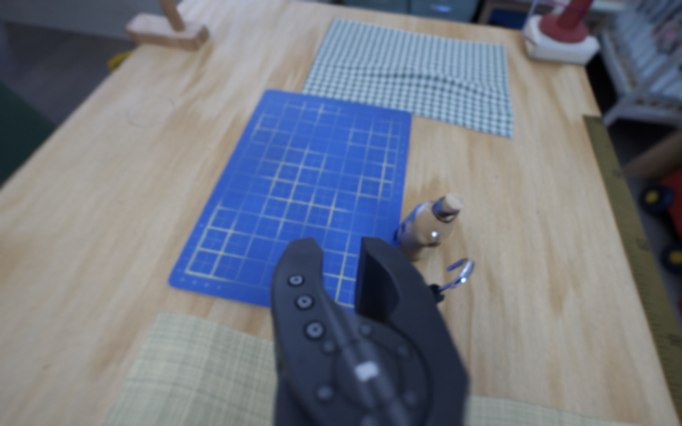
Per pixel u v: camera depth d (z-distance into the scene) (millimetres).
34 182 323
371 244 173
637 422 230
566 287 283
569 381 242
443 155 363
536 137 384
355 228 303
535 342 257
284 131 369
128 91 403
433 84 419
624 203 333
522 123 397
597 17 1470
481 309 270
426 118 395
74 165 336
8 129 1122
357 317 114
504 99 416
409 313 118
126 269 277
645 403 236
